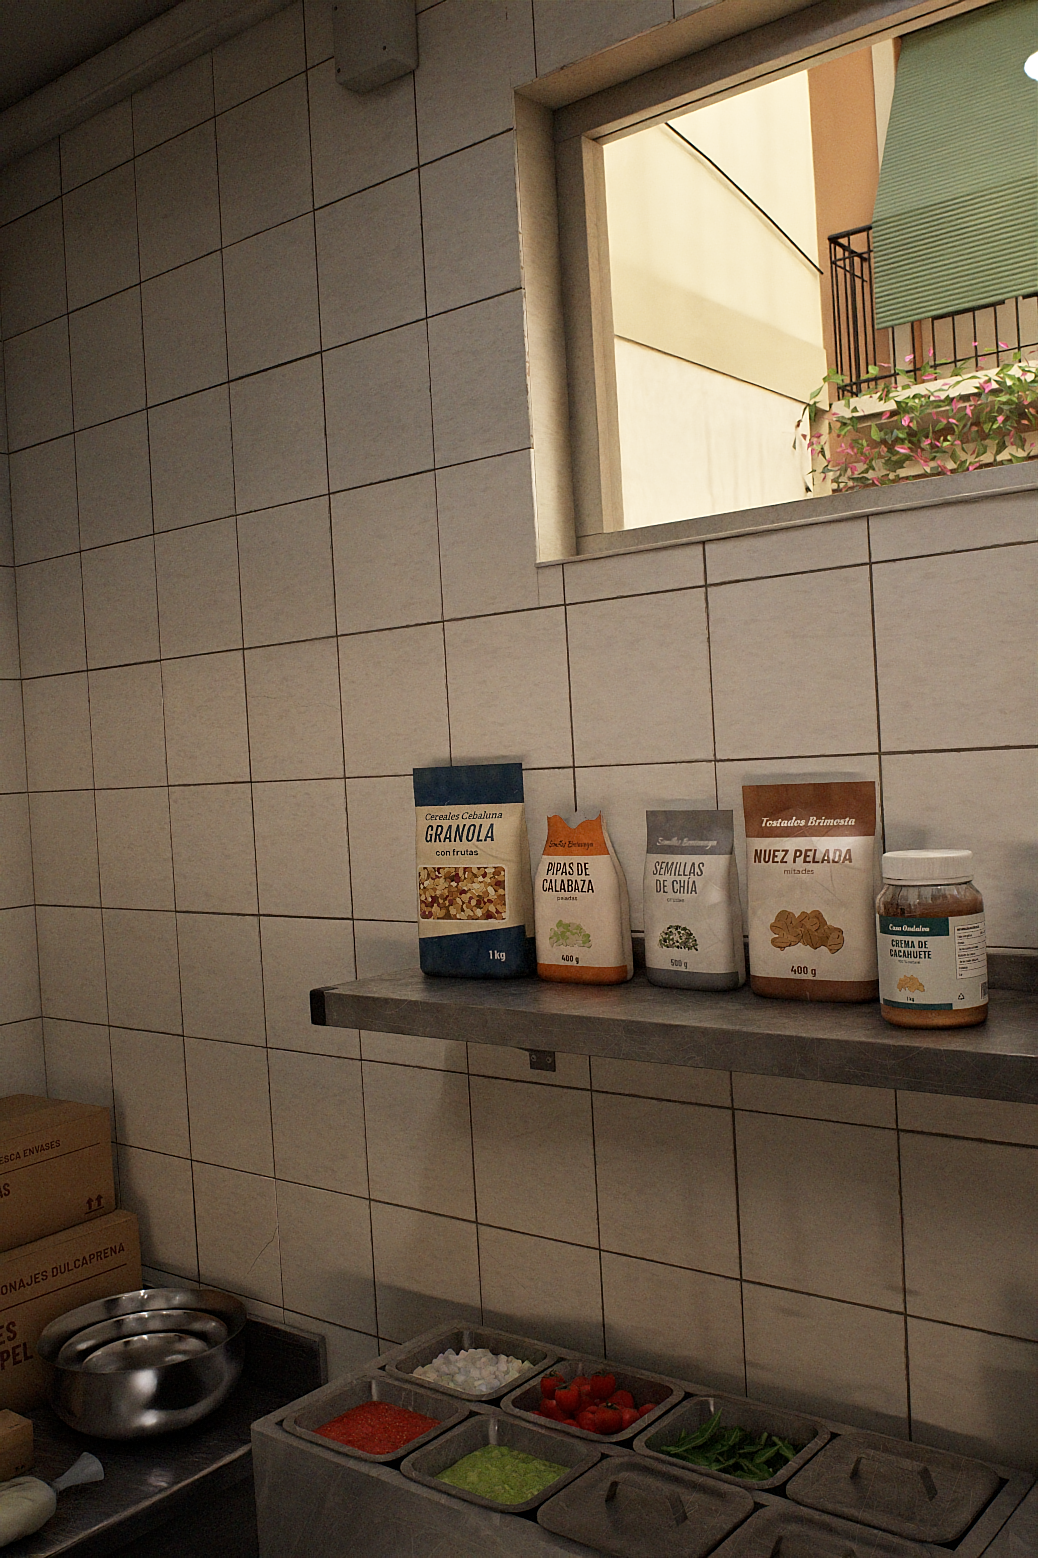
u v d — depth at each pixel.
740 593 1.558
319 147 1.933
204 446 2.115
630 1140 1.686
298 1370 2.055
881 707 1.460
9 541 2.445
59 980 2.426
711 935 1.454
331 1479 1.473
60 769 2.392
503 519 1.762
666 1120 1.653
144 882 2.260
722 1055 1.274
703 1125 1.621
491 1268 1.835
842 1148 1.512
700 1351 1.638
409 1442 1.493
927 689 1.428
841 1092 1.510
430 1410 1.601
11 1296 2.033
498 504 1.766
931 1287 1.455
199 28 2.018
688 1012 1.355
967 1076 1.131
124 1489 1.814
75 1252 2.121
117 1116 2.340
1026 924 1.376
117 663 2.277
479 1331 1.777
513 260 1.732
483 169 1.755
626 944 1.549
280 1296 2.103
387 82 1.849
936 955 1.206
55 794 2.406
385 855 1.919
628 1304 1.700
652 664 1.634
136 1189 2.317
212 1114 2.181
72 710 2.362
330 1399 1.608
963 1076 1.133
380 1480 1.426
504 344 1.748
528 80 1.705
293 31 1.955
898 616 1.444
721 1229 1.612
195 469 2.131
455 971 1.644
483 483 1.779
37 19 2.126
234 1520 1.903
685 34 1.610
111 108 2.222
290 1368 2.066
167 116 2.136
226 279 2.067
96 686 2.316
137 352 2.207
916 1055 1.157
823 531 1.491
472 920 1.629
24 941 2.444
